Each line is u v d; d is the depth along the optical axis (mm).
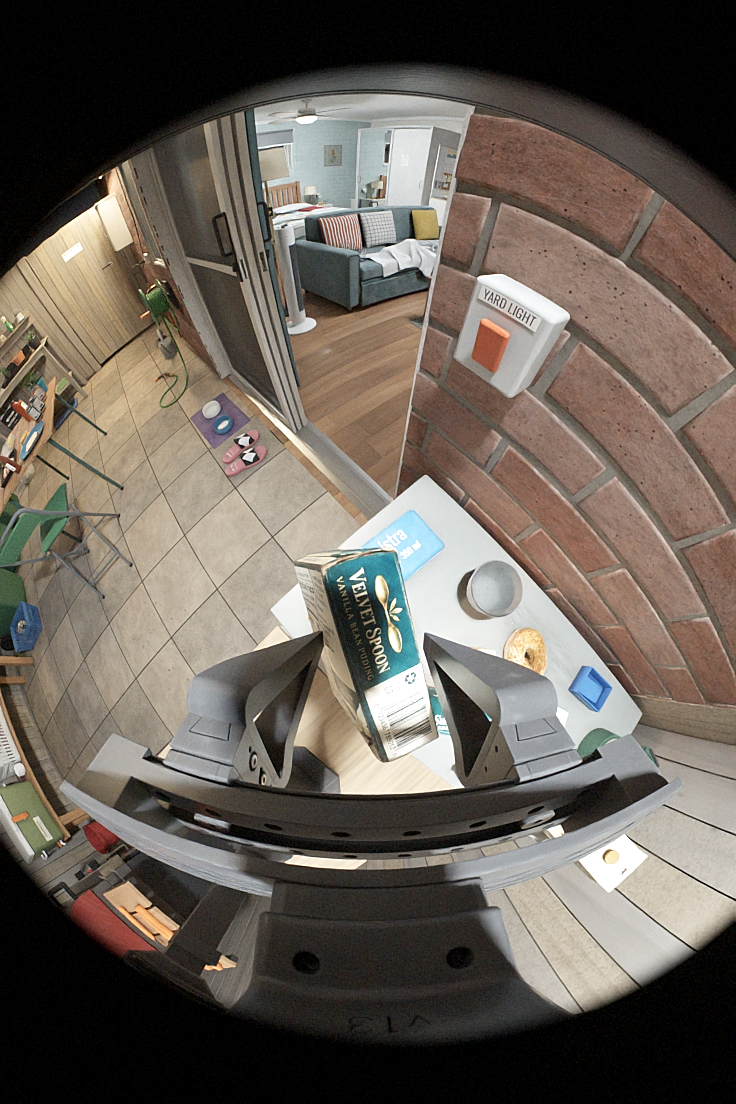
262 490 1365
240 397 1521
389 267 1582
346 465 1441
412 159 1326
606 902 161
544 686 69
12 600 747
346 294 1644
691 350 100
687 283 65
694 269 53
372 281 1646
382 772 415
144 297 761
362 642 111
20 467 508
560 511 347
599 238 86
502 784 50
